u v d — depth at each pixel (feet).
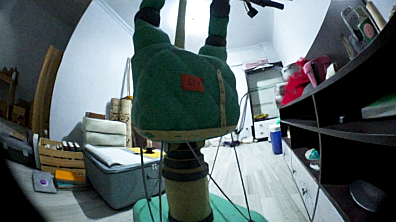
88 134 2.543
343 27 1.675
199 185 0.955
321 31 2.708
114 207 0.879
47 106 2.317
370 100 0.674
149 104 0.852
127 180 1.475
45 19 3.834
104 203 0.904
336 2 1.632
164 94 0.912
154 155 2.763
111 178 1.225
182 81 1.000
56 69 3.126
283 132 3.997
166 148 1.128
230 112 1.203
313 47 3.490
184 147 1.166
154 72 0.963
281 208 1.044
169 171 0.988
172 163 1.034
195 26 9.058
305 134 2.298
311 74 1.444
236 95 1.413
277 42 9.226
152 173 2.080
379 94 0.596
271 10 7.641
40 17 3.307
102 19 5.837
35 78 3.085
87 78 4.648
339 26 1.813
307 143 2.180
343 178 0.466
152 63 0.991
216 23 1.926
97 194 1.069
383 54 0.266
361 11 0.317
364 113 0.431
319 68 1.324
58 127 2.383
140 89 0.917
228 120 1.169
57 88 2.827
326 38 2.531
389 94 0.255
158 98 0.879
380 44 0.195
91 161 1.434
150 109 0.833
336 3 1.645
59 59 3.330
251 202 1.514
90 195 0.904
